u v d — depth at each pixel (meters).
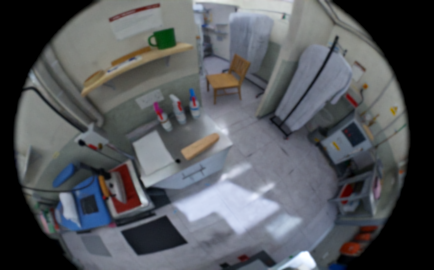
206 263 0.829
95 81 0.243
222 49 2.880
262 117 1.923
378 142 0.588
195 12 0.891
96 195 0.498
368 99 0.594
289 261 0.365
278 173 1.465
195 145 0.664
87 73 0.256
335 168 1.410
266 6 0.804
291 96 1.256
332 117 1.388
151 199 1.239
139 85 0.498
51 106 0.151
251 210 1.236
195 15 1.018
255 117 1.950
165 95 0.654
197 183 1.431
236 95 2.237
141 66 0.413
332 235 0.740
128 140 0.782
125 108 0.559
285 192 1.321
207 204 1.295
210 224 1.159
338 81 0.576
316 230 0.912
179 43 0.365
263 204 1.266
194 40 0.416
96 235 0.803
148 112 0.690
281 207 1.219
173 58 0.465
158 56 0.303
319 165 1.474
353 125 0.822
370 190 0.406
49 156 0.292
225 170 1.514
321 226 0.927
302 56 0.755
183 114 0.709
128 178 0.597
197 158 0.672
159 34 0.250
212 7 1.575
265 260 0.745
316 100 0.955
